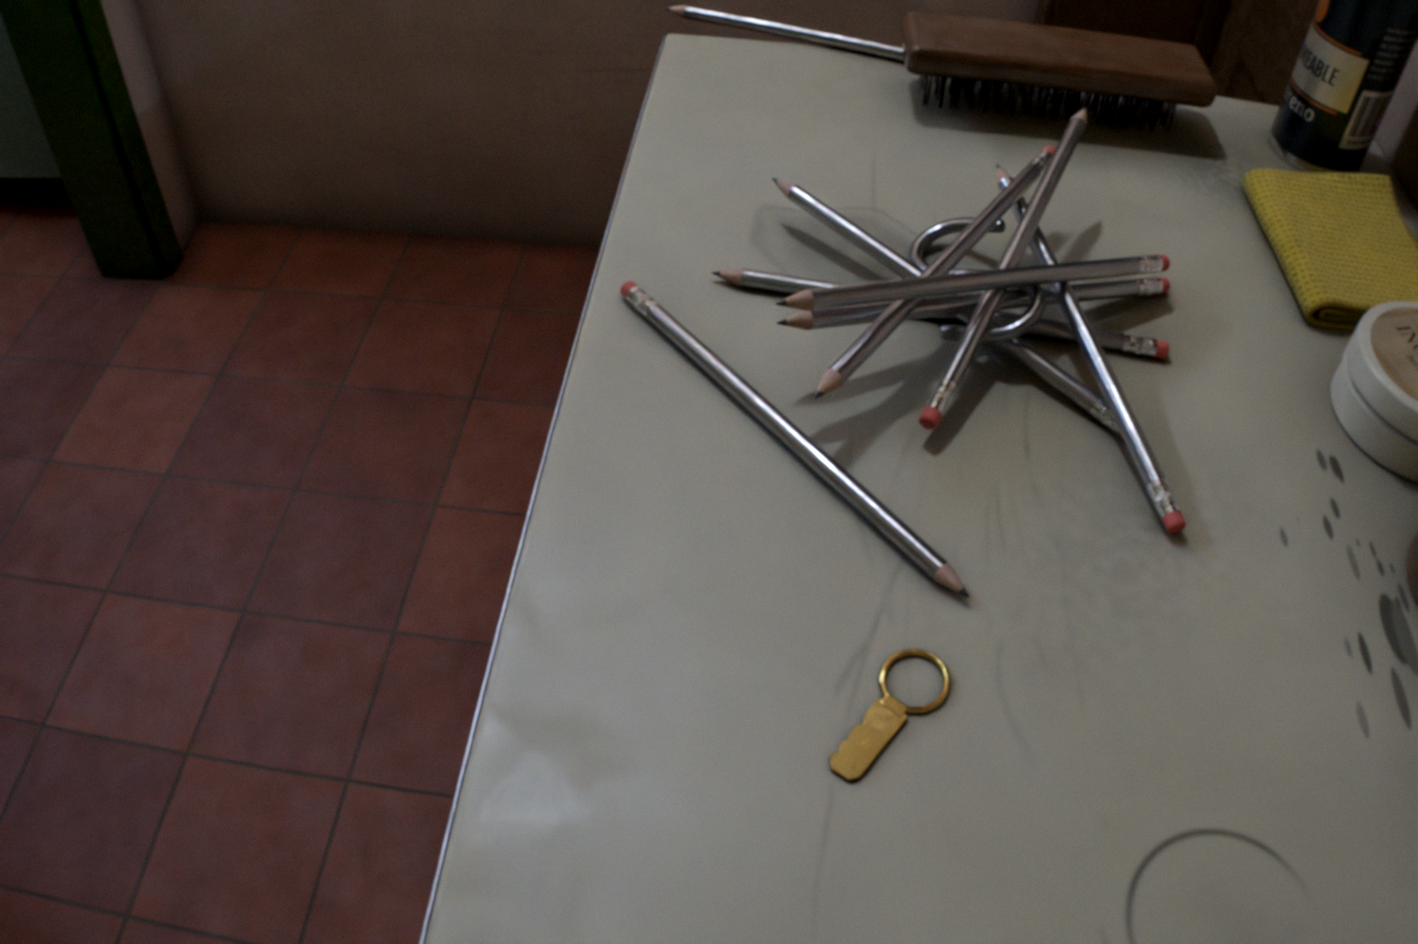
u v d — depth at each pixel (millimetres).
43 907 1057
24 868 1084
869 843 296
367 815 1162
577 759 310
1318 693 331
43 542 1379
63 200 1896
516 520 1442
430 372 1618
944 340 433
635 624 341
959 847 296
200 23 1558
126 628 1300
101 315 1684
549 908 280
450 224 1817
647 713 321
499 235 1826
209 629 1307
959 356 399
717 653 335
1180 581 359
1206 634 345
